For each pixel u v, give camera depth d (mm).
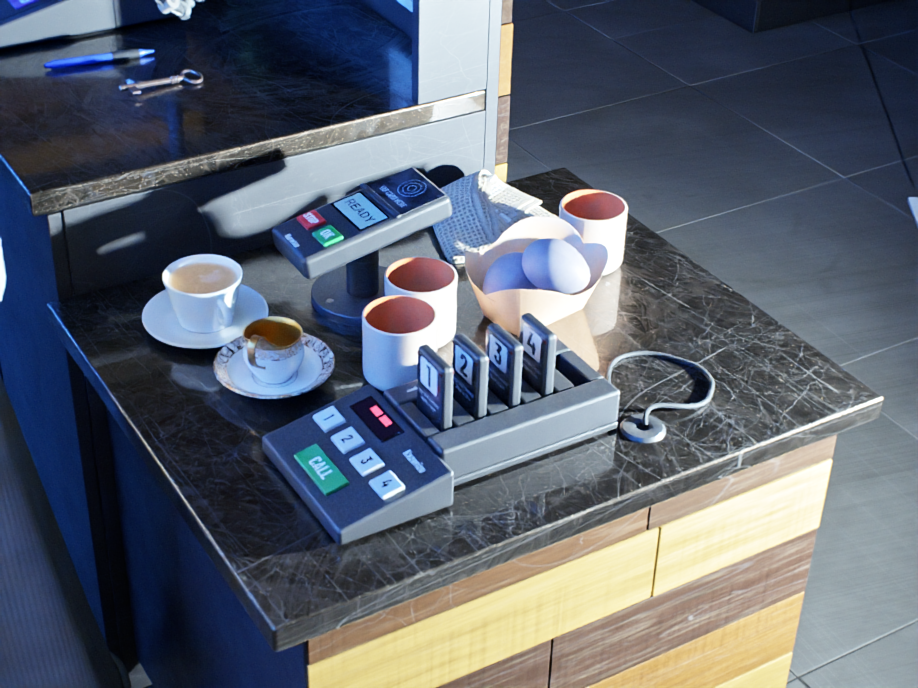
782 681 1880
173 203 1816
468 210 1909
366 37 2104
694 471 1559
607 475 1546
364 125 1901
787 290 3307
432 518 1485
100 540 2014
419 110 1933
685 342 1750
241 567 1422
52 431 2040
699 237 3489
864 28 4542
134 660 2147
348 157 1913
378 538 1459
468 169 2023
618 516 1531
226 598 1664
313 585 1404
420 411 1552
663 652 1712
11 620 1670
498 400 1562
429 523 1479
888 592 2528
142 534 1921
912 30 4539
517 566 1503
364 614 1407
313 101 1931
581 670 1647
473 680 1558
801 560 1765
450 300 1697
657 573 1629
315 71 2007
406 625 1460
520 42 4398
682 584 1667
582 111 4027
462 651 1525
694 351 1735
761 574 1737
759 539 1697
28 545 1641
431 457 1492
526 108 4034
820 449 1673
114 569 2047
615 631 1644
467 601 1490
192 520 1488
